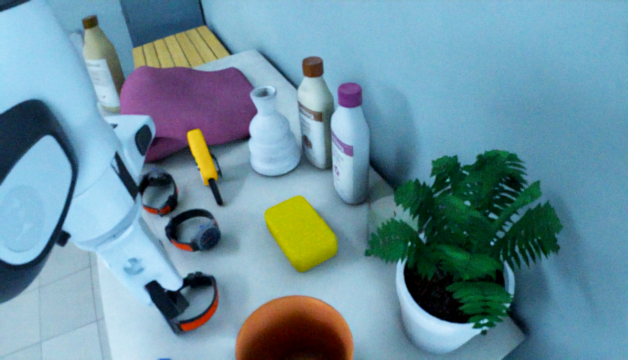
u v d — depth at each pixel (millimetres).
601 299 309
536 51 294
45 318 1332
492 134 391
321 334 390
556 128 307
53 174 169
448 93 432
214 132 696
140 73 785
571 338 362
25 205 148
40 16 161
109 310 480
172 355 434
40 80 167
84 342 1264
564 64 272
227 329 461
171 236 559
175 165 703
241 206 616
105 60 768
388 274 508
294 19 763
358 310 472
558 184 327
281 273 520
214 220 552
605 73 238
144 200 639
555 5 255
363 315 466
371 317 463
